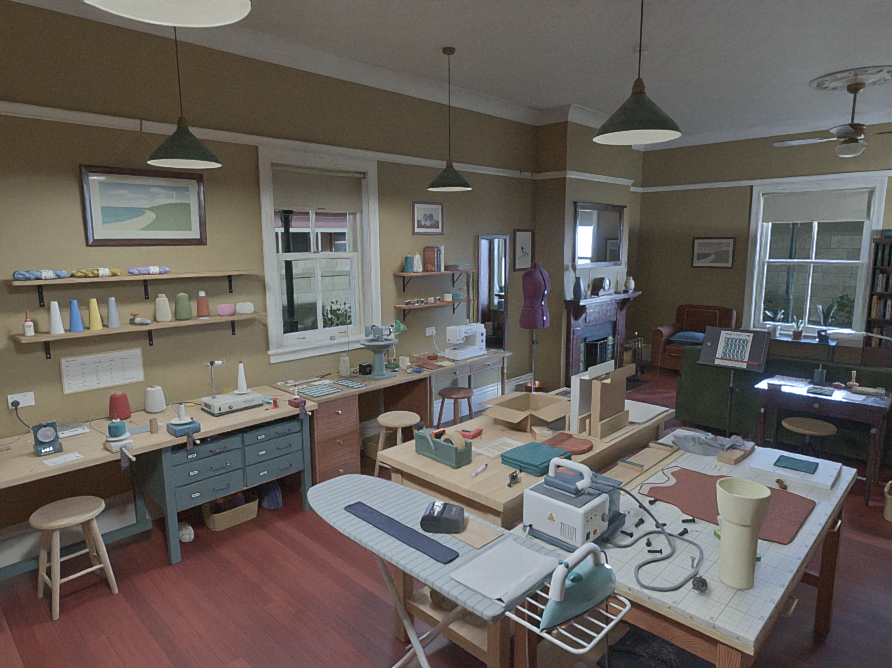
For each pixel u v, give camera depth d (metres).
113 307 3.291
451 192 5.418
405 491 2.124
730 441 2.718
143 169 3.427
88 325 3.341
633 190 8.055
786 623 2.677
